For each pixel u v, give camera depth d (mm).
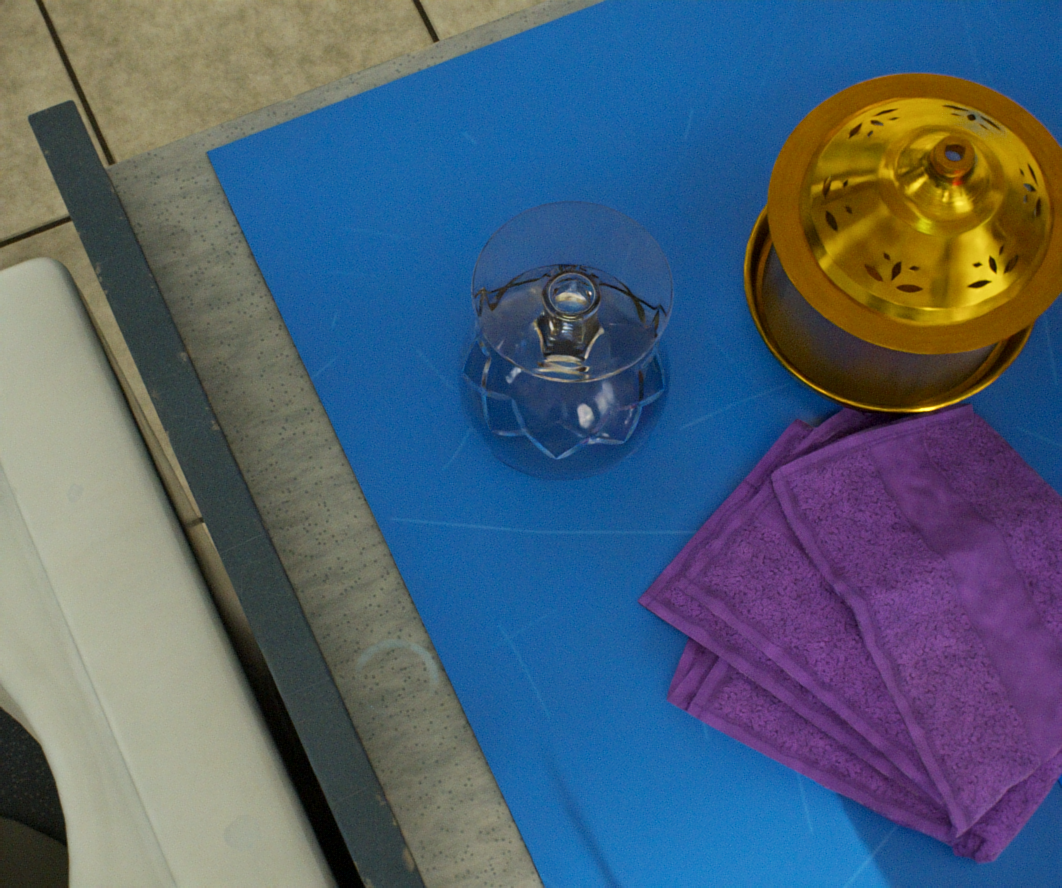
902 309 990
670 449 1109
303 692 990
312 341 1123
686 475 1105
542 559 1093
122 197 1146
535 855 1053
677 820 1058
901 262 979
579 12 1175
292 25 2174
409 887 967
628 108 1160
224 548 1008
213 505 1014
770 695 1058
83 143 1062
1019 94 1165
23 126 2141
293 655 995
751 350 1124
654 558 1093
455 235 1139
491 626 1083
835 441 1070
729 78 1165
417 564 1091
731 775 1064
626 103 1161
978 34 1174
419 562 1091
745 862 1053
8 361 1110
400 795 1063
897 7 1178
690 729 1070
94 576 1080
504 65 1166
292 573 1092
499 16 2179
